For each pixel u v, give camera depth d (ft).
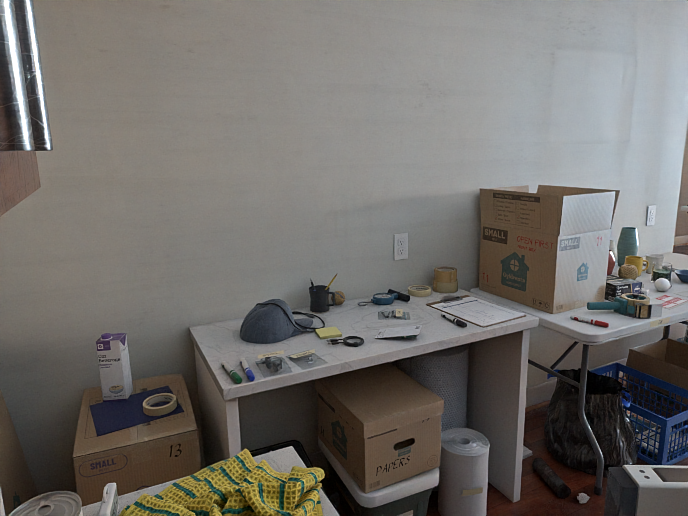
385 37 6.507
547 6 7.586
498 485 6.861
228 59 5.704
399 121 6.816
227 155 5.887
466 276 7.819
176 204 5.733
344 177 6.601
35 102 0.786
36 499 1.907
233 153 5.914
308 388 6.924
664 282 7.372
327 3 6.093
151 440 4.524
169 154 5.606
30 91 0.780
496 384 6.673
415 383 6.324
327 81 6.267
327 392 6.239
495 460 6.860
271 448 6.571
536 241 6.660
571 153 8.351
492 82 7.384
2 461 4.565
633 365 8.789
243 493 2.200
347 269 6.864
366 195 6.792
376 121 6.663
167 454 4.595
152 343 5.888
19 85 0.529
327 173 6.485
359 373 6.633
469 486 6.105
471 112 7.313
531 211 6.640
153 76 5.398
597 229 6.690
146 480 4.559
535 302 6.791
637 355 8.721
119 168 5.409
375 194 6.851
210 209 5.911
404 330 5.585
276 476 2.528
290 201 6.330
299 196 6.372
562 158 8.281
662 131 9.281
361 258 6.931
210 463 5.853
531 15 7.483
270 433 6.787
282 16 5.885
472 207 7.631
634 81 8.715
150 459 4.541
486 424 6.948
